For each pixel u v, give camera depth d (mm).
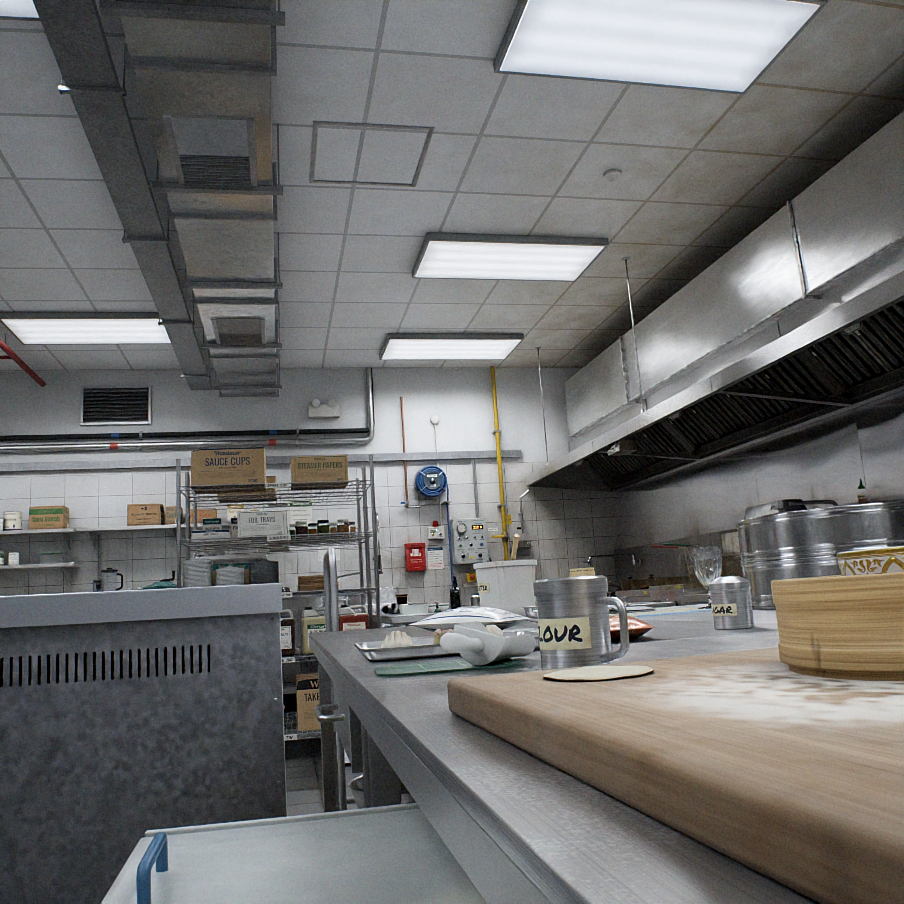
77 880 1591
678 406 5058
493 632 1378
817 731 311
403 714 628
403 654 1202
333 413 7960
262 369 6791
